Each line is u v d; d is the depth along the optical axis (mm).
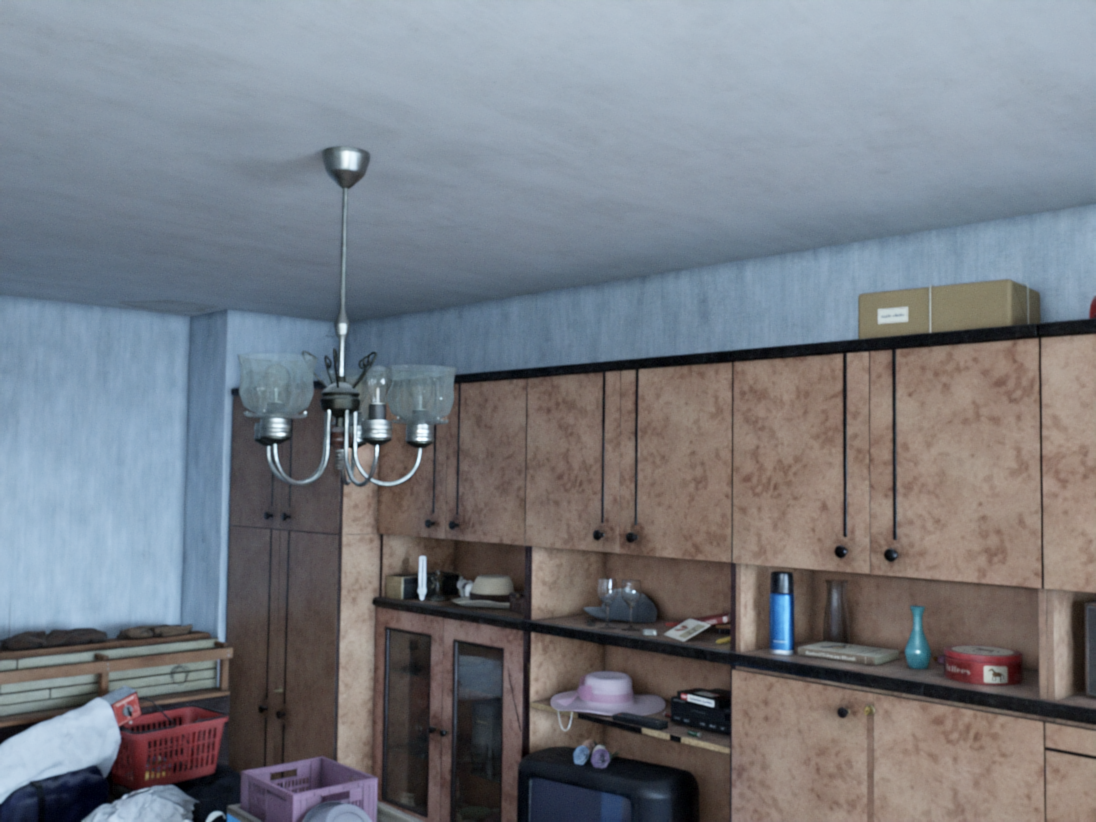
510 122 2330
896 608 3279
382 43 1909
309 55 1969
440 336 4968
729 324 3805
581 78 2065
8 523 4752
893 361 2885
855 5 1730
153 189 2929
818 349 3037
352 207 3100
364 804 3355
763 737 3123
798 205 3011
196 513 5215
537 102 2202
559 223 3265
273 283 4381
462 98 2185
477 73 2047
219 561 5030
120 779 4344
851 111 2232
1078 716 2500
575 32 1851
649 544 3462
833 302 3513
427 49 1934
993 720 2653
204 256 3843
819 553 3021
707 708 3439
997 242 3137
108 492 5058
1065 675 2617
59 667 4342
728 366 3274
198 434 5239
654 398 3477
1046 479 2591
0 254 3856
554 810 3552
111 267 4078
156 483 5218
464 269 4025
